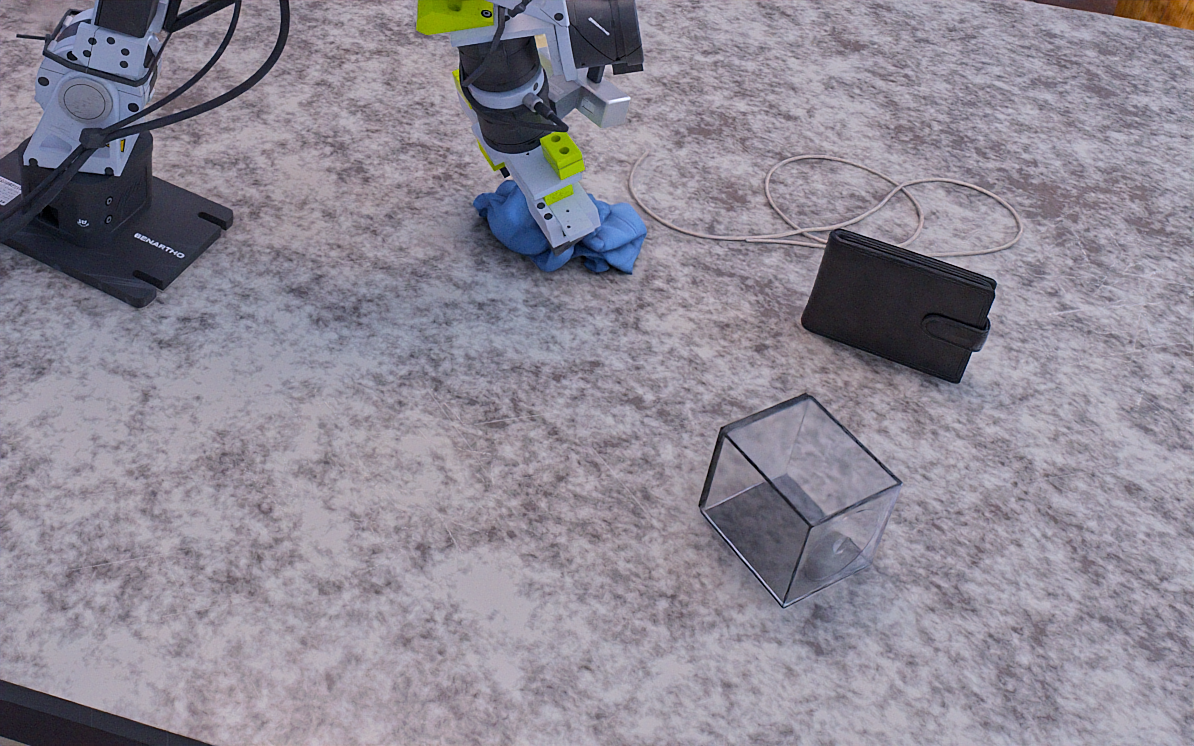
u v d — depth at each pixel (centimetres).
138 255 101.3
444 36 136.3
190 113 96.6
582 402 92.6
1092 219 116.5
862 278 96.7
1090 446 92.9
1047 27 147.7
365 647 75.1
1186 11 250.9
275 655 74.3
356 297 100.3
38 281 99.5
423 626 76.5
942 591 81.4
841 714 73.9
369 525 82.3
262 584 78.1
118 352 93.6
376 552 80.6
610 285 103.7
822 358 98.4
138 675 72.8
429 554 80.7
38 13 134.5
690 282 104.8
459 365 94.8
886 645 77.9
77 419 88.1
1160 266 111.4
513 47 90.7
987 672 76.9
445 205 111.1
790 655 76.8
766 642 77.4
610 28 89.6
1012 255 111.1
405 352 95.6
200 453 86.2
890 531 85.0
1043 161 123.9
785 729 72.9
